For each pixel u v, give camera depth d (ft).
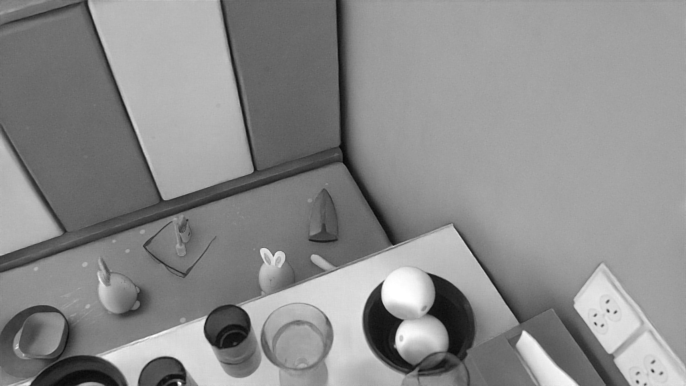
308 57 3.770
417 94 3.045
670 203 1.553
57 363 2.212
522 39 1.998
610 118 1.695
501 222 2.608
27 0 2.706
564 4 1.717
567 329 2.323
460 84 2.558
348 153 4.739
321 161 4.530
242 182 4.339
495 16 2.109
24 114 3.112
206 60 3.437
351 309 2.706
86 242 4.022
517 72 2.100
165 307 3.606
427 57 2.783
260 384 2.442
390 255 2.923
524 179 2.301
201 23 3.239
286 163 4.481
